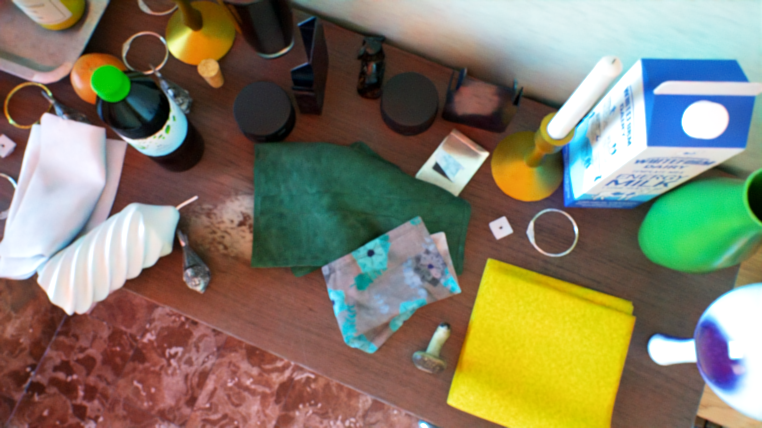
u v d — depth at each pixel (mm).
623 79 550
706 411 808
